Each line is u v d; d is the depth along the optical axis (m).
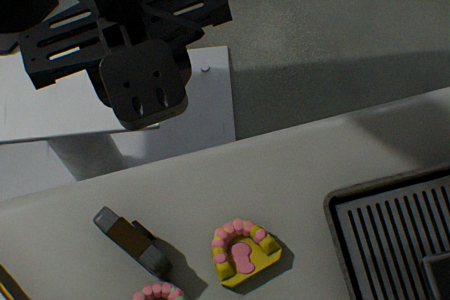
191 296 0.894
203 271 0.901
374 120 0.940
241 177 0.930
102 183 0.940
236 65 1.945
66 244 0.921
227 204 0.922
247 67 1.942
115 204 0.931
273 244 0.885
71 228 0.926
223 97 1.910
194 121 1.897
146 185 0.935
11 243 0.926
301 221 0.910
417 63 1.915
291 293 0.887
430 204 0.883
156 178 0.937
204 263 0.904
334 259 0.895
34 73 0.637
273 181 0.926
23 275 0.914
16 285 0.911
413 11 1.956
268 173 0.929
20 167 1.893
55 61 0.638
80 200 0.935
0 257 0.922
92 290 0.903
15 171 1.890
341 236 0.898
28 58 0.645
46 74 0.650
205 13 0.640
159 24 0.641
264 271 0.896
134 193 0.933
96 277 0.907
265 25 1.972
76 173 1.696
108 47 0.605
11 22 1.098
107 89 0.573
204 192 0.928
